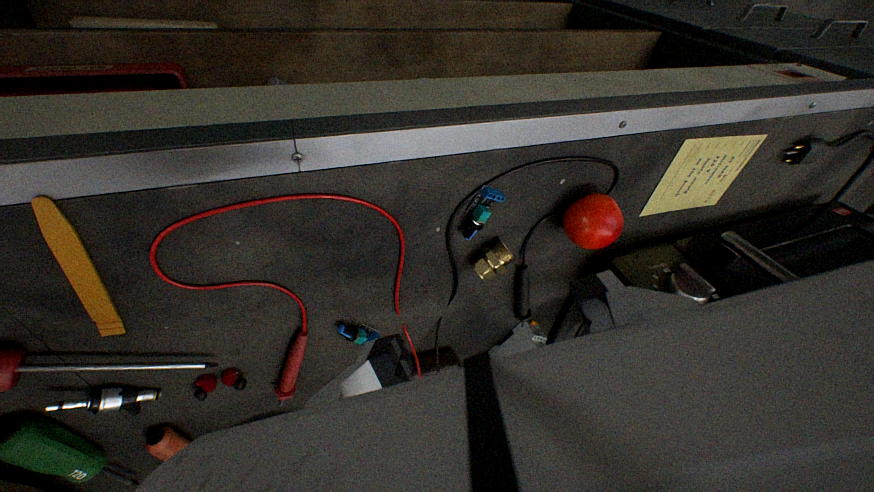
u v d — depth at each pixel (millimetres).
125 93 302
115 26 686
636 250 447
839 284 71
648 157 375
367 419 89
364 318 381
